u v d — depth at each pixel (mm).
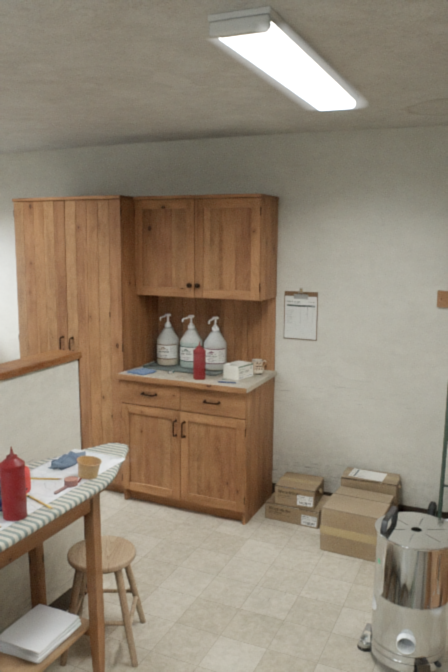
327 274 3911
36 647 2163
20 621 2312
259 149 3978
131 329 4142
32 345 4377
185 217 3922
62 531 2863
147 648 2657
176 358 4281
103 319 4090
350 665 2553
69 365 2829
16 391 2520
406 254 3693
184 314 4362
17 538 1859
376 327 3830
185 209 3914
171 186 4278
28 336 4381
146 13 1796
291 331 4057
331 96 2580
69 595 2937
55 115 3335
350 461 4022
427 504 3851
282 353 4113
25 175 4790
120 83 2637
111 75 2504
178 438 3932
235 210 3775
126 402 4059
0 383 2433
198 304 4305
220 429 3806
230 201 3771
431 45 2056
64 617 2346
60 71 2437
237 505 3823
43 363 2644
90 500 2274
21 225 4267
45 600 2501
